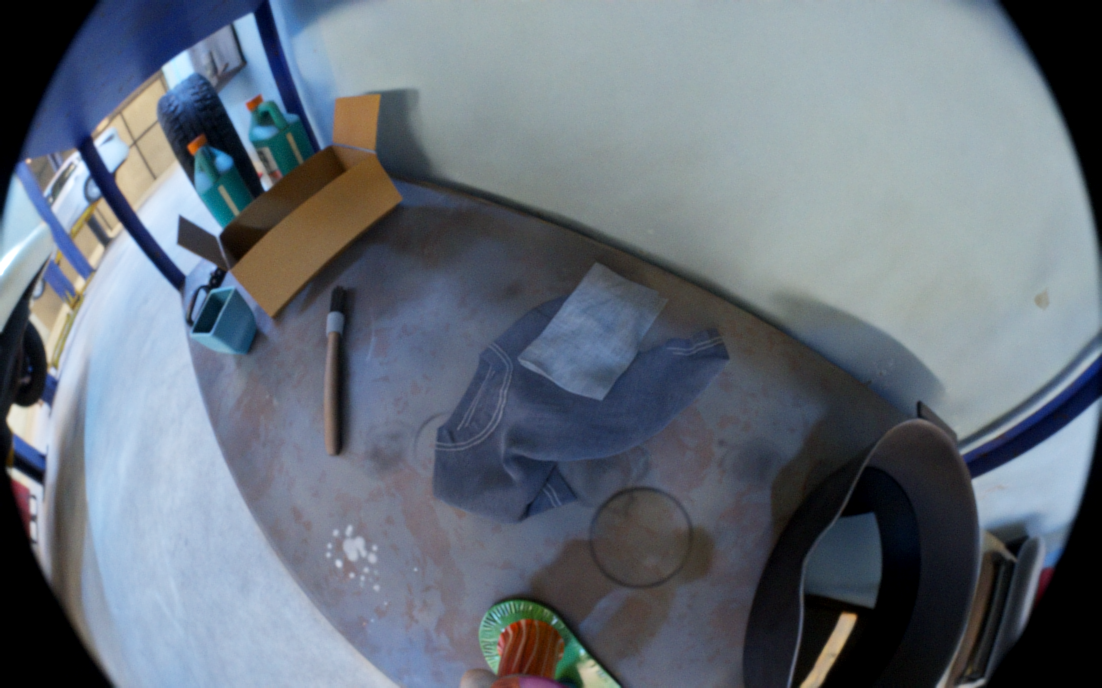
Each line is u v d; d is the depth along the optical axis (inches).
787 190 10.57
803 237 11.52
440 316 15.33
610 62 10.75
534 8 9.84
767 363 13.58
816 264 11.90
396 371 13.72
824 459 10.69
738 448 11.49
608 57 10.59
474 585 9.04
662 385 12.74
